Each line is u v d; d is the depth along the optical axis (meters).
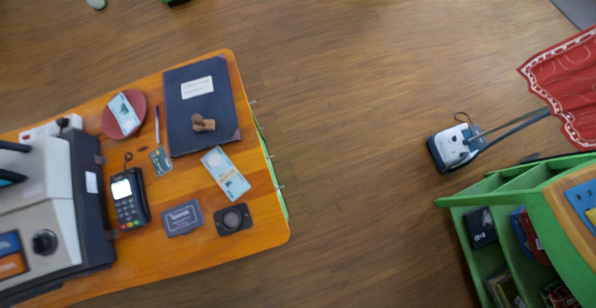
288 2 1.886
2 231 0.415
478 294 1.179
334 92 1.663
